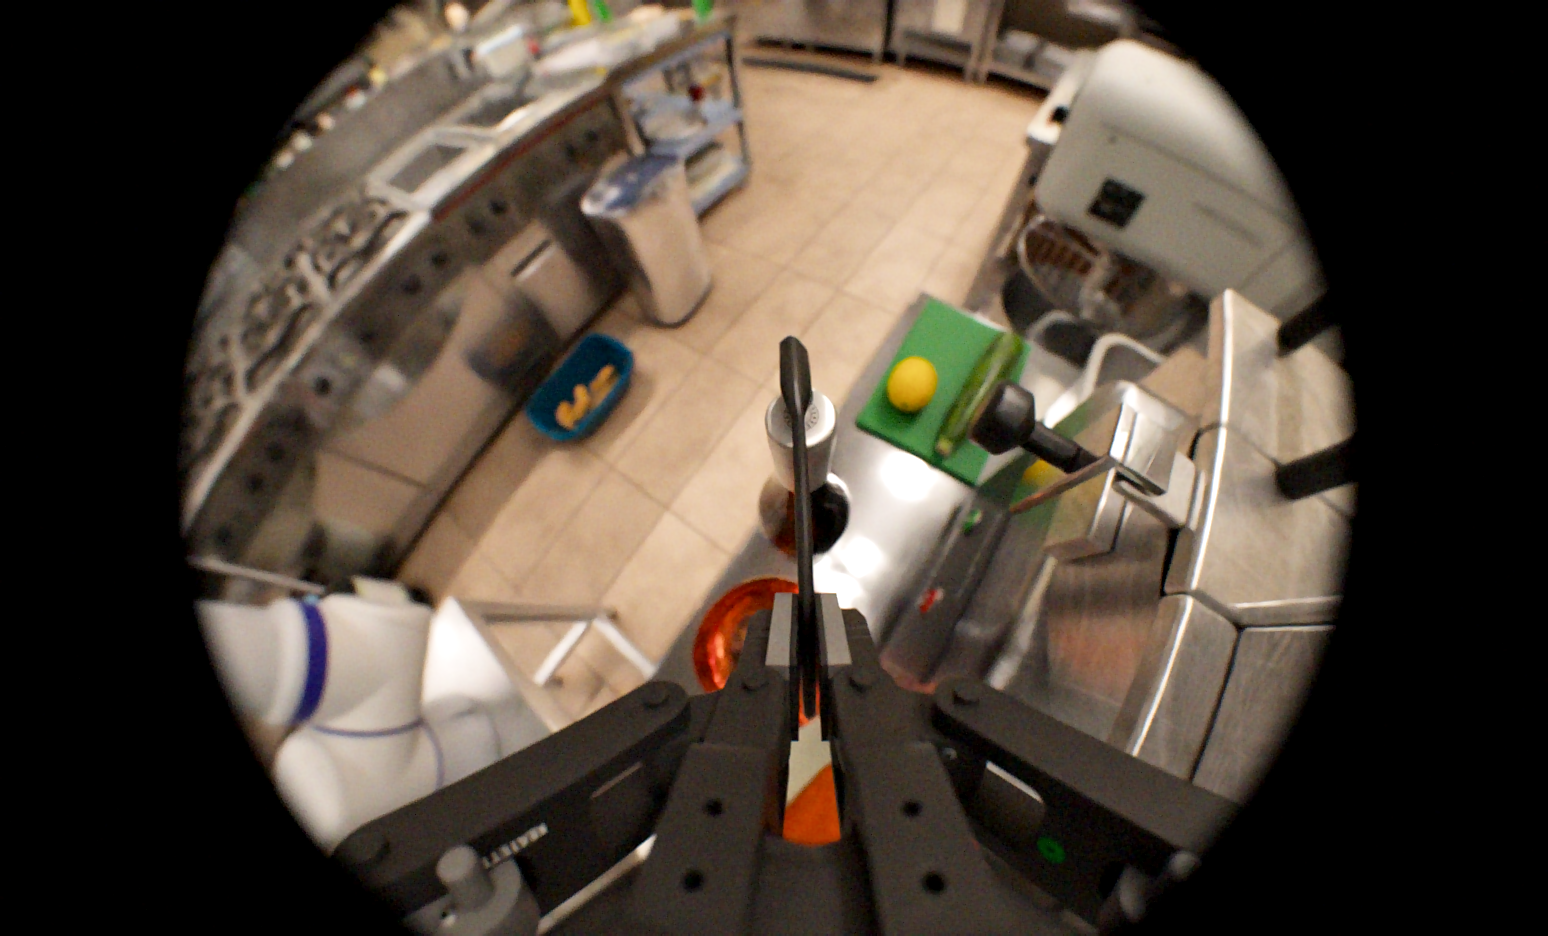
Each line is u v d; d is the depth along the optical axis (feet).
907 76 8.399
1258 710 0.192
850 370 5.051
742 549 1.476
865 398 1.654
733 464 4.736
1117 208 1.355
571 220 4.412
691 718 0.217
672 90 7.694
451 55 3.858
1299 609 0.199
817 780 1.143
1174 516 0.316
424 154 4.080
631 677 3.949
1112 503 0.429
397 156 3.842
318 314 2.640
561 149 3.702
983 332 1.676
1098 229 1.546
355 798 0.999
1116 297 3.585
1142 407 0.603
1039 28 7.107
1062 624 0.466
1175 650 0.257
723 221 6.455
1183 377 0.662
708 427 4.955
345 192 3.684
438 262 3.191
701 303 5.672
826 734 0.256
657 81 6.817
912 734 0.175
